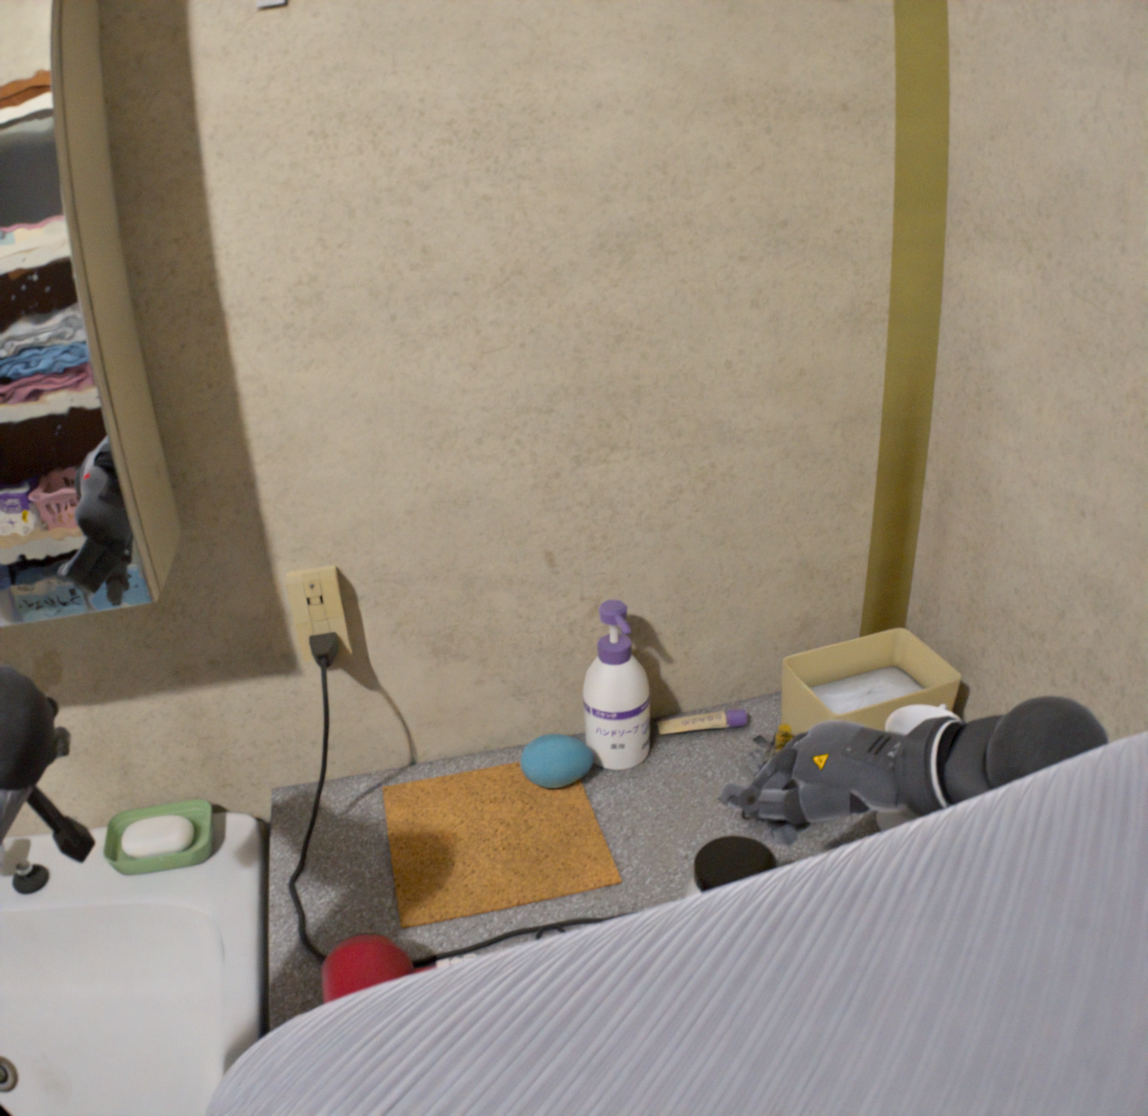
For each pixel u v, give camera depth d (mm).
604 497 931
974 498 941
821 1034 184
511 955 228
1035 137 727
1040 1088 157
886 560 1067
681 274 849
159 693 893
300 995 716
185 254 722
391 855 872
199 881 864
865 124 826
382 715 975
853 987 196
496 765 1002
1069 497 790
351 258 763
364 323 792
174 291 732
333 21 669
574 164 777
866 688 983
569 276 822
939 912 215
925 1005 187
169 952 860
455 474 878
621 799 942
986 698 968
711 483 957
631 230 818
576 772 937
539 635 983
